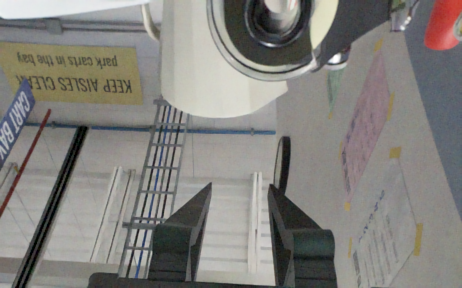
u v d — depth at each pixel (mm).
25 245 4954
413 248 662
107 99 4775
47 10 234
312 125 1603
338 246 1093
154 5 3961
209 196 263
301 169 1768
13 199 5469
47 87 4752
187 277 211
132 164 5518
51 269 3685
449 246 563
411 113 720
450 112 598
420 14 745
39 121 5152
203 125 4913
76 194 5478
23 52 4468
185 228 211
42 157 5616
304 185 1664
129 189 5361
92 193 5476
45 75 4639
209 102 415
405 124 739
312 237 203
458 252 542
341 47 296
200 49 385
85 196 5449
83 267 3682
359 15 289
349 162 1052
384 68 875
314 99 1611
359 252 917
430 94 662
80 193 5486
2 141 3124
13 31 4327
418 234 648
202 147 5166
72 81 4653
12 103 3240
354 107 1058
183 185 5460
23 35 4343
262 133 4837
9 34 4357
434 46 349
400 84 782
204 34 376
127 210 5271
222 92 405
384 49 889
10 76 4708
